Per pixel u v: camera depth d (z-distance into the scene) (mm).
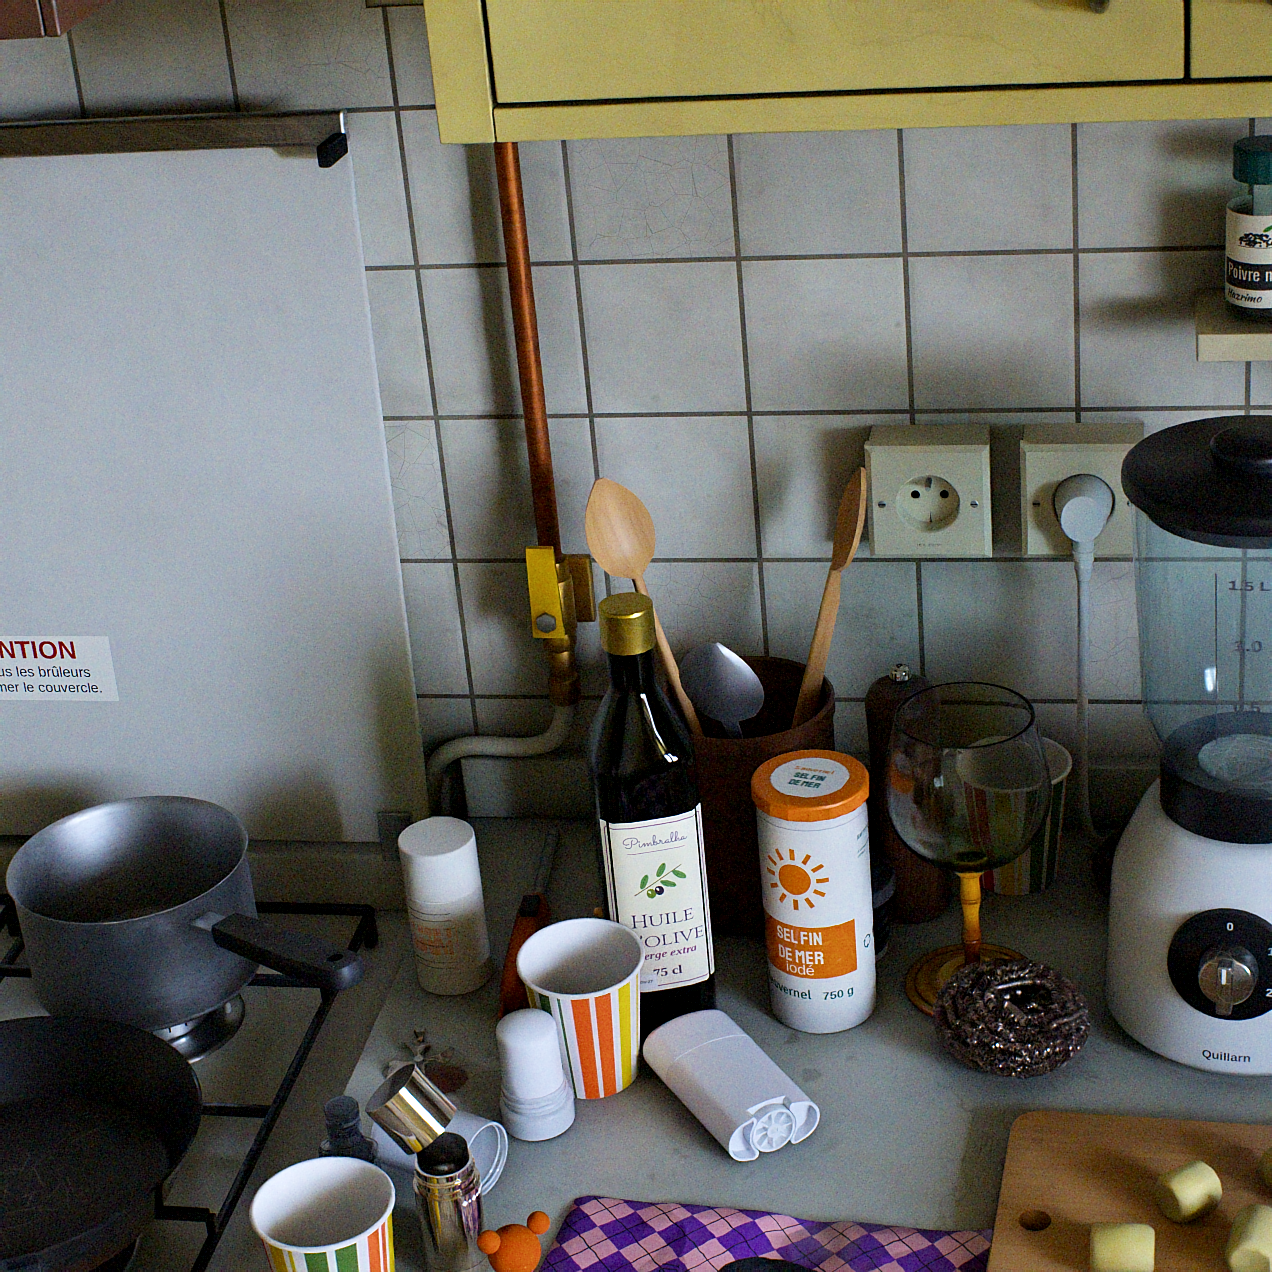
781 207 1652
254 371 1702
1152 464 1442
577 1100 1572
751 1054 1548
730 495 1751
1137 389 1664
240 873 1688
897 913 1709
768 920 1596
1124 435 1657
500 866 1824
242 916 1627
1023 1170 1453
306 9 1648
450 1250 1420
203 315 1693
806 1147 1512
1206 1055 1521
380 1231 1355
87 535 1776
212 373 1709
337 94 1671
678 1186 1490
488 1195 1498
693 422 1731
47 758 1857
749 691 1594
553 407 1745
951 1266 1400
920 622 1769
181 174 1655
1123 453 1641
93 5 1226
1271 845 1482
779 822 1549
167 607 1787
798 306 1680
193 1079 1540
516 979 1657
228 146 1638
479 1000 1677
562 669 1796
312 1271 1344
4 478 1770
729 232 1666
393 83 1661
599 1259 1432
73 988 1661
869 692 1662
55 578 1795
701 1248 1429
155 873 1792
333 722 1800
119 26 1676
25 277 1705
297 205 1650
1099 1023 1595
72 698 1832
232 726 1817
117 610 1796
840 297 1672
